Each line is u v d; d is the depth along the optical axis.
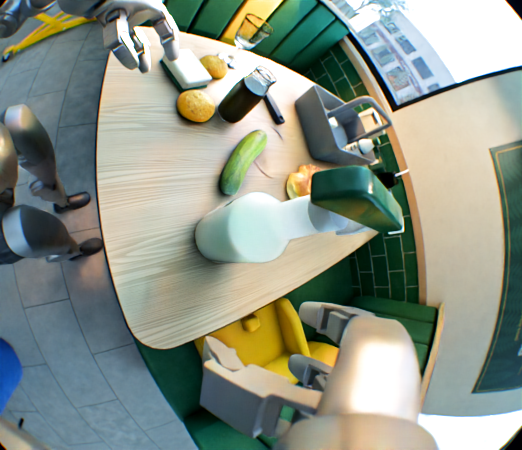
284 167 0.460
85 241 0.696
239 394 0.062
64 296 0.599
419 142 0.714
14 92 0.366
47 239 0.237
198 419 0.426
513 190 0.344
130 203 0.252
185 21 0.534
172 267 0.276
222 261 0.277
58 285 0.590
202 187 0.326
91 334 0.639
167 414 0.726
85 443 0.327
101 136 0.229
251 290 0.352
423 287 0.787
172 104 0.309
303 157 0.516
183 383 0.476
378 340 0.063
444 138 0.603
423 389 0.321
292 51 0.881
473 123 0.451
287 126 0.500
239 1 0.500
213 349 0.095
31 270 0.506
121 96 0.250
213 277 0.313
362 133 0.683
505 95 0.232
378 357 0.053
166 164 0.293
